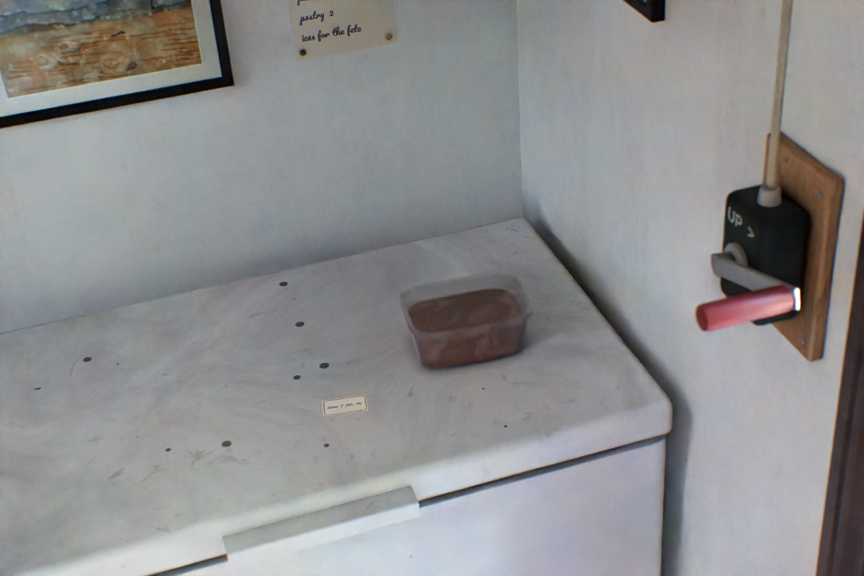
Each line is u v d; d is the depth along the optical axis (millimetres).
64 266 2062
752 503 1662
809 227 1339
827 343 1394
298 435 1730
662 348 1825
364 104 2082
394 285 2015
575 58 1891
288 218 2144
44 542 1593
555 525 1793
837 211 1306
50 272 2059
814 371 1434
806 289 1374
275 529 1613
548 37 1976
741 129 1467
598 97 1841
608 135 1837
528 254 2066
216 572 1641
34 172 1967
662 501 1850
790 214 1327
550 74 2003
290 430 1739
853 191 1281
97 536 1595
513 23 2092
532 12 2017
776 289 1234
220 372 1856
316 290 2016
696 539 1866
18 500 1658
